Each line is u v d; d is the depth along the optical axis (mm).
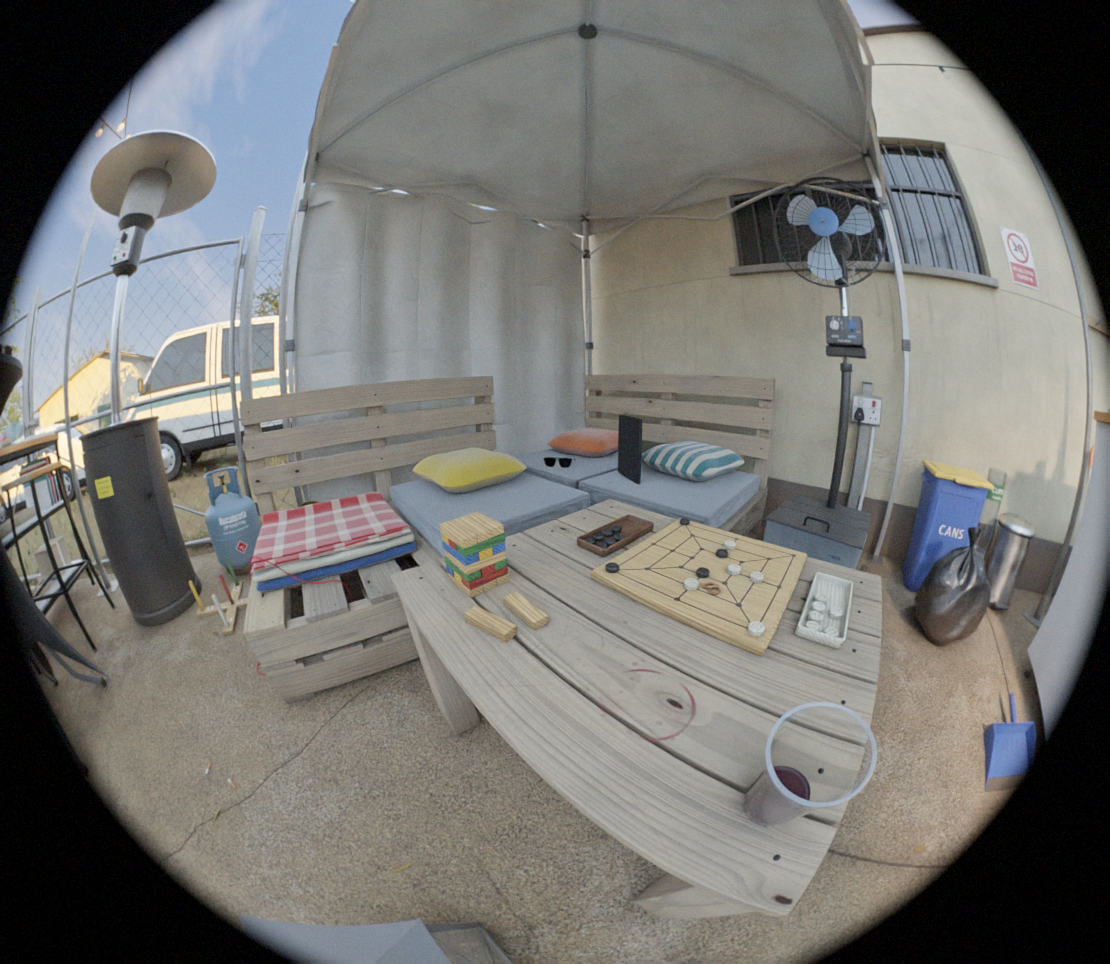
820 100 480
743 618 366
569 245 1993
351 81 511
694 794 162
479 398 1628
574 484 1388
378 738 520
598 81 935
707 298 1627
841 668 246
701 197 1415
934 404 793
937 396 774
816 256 781
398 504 1250
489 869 249
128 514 482
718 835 115
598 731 248
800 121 688
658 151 1285
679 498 1122
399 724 575
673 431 1728
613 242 2011
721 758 192
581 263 2149
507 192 1648
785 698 238
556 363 2123
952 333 637
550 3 385
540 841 320
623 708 274
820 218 665
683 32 458
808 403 1325
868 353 1028
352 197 1066
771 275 1312
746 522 1328
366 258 1227
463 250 1580
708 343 1691
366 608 688
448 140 1140
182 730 245
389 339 1452
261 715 452
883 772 220
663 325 1887
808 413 1333
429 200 1321
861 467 1096
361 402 1230
